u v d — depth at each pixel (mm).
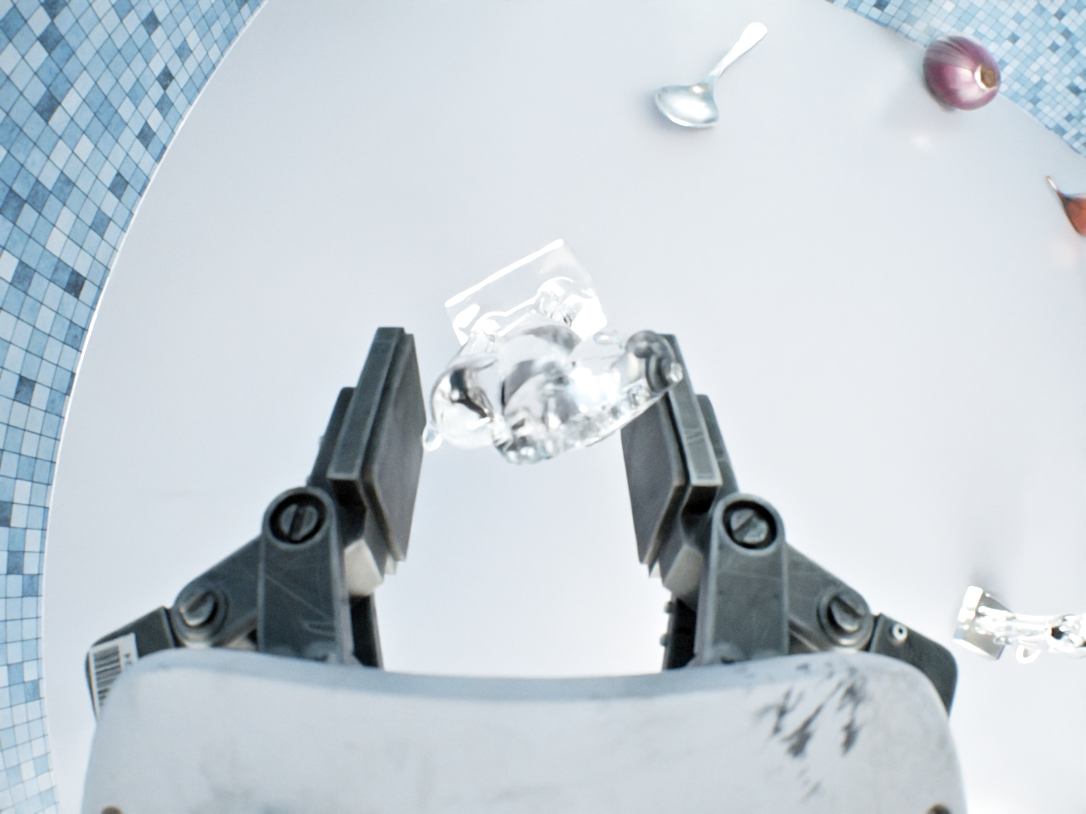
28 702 152
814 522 234
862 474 242
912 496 242
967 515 243
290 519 69
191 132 260
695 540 77
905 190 298
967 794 198
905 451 248
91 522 199
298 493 72
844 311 265
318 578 63
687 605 85
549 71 289
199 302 233
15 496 168
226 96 269
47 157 156
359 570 77
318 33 287
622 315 250
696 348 250
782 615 62
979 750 206
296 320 236
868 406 252
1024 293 293
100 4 144
